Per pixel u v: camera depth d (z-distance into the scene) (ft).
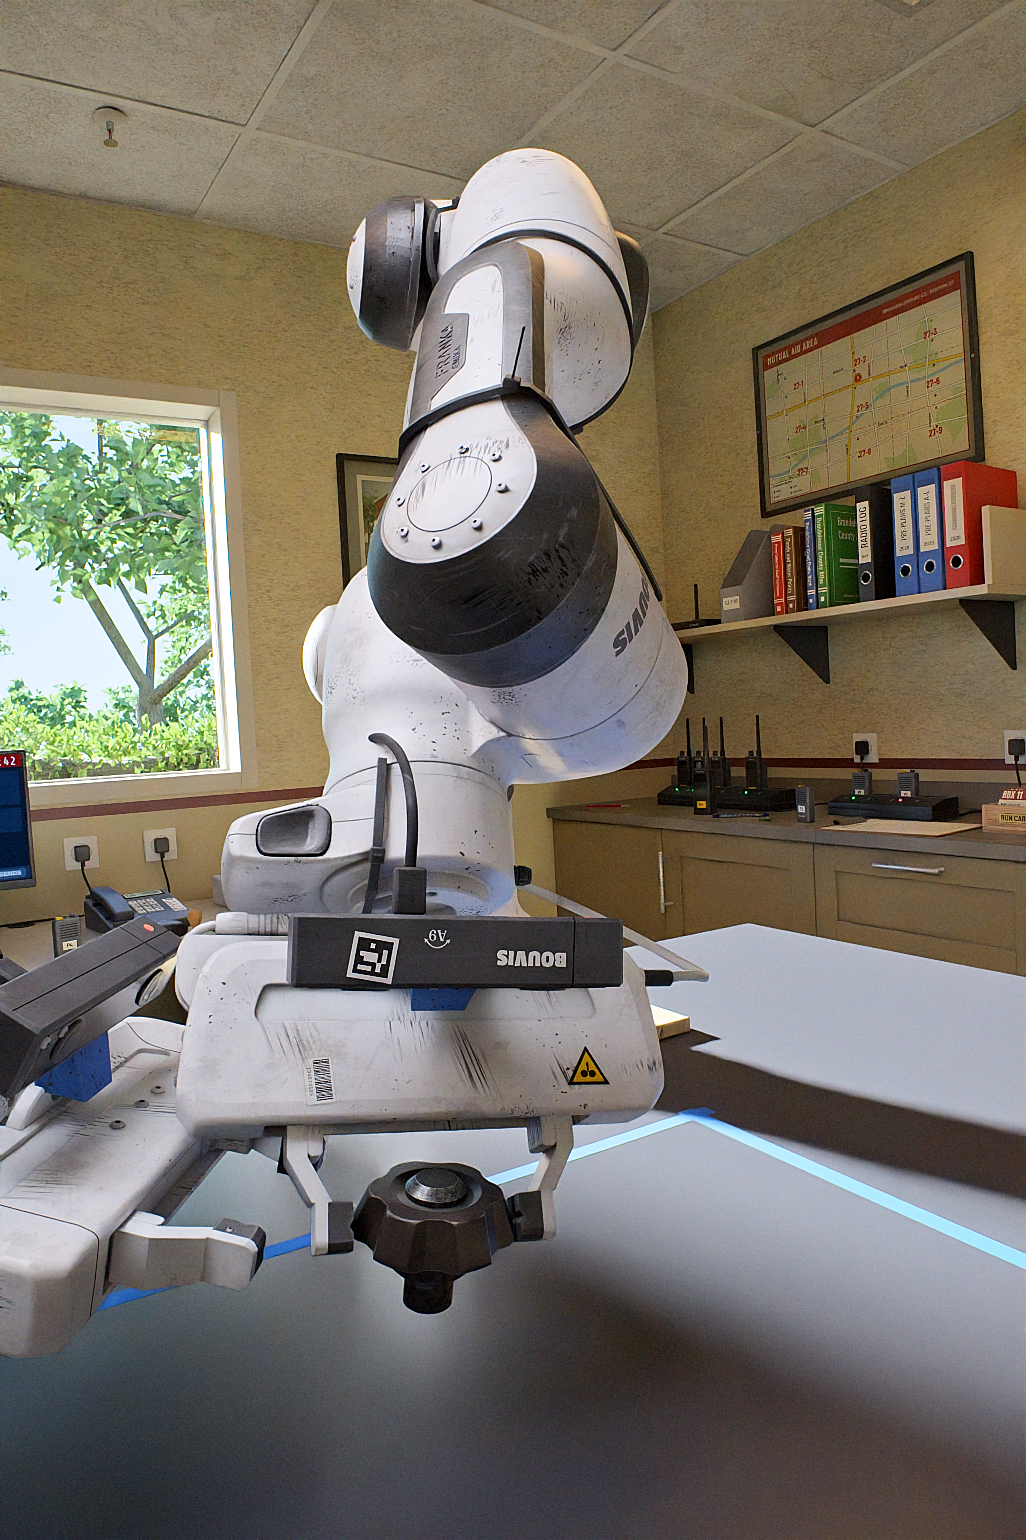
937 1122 2.216
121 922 7.412
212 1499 1.202
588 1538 1.118
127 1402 1.394
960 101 7.641
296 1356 1.493
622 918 10.055
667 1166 2.085
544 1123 1.375
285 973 1.356
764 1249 1.733
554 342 1.592
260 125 7.570
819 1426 1.280
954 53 7.035
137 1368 1.473
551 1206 1.329
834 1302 1.559
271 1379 1.439
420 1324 1.565
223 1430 1.330
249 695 9.260
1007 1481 1.155
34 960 6.769
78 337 8.446
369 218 2.233
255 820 1.403
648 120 7.795
